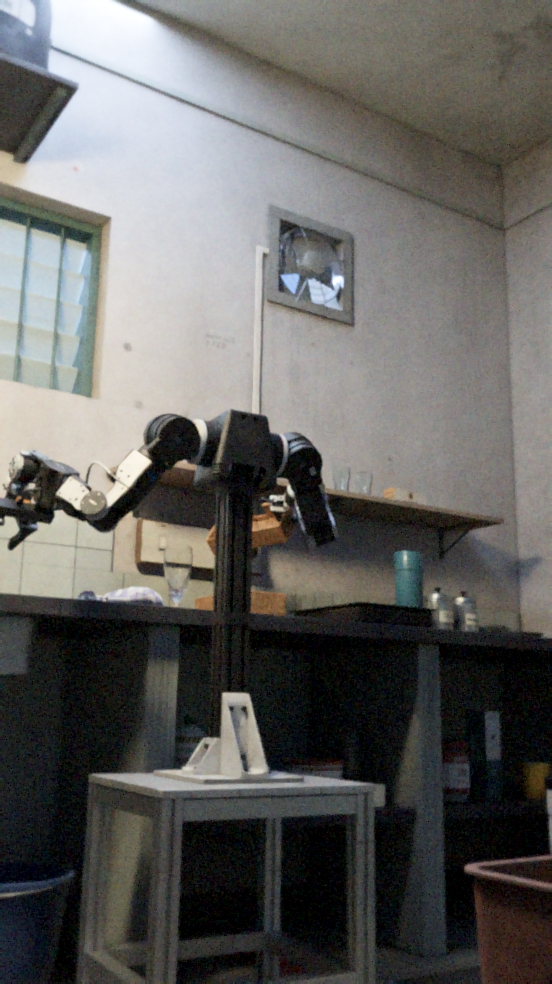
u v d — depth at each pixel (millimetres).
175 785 1711
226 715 1865
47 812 2462
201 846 2682
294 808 1735
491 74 3428
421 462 3435
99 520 1894
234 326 3085
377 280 3483
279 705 2911
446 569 3404
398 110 3640
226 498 1996
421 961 2366
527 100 3569
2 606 1937
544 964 851
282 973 2222
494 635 2697
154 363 2892
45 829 2452
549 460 3556
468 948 2507
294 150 3375
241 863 2741
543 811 2756
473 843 3235
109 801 1841
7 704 2457
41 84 2442
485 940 911
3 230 2847
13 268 2848
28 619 2053
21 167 2767
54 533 2601
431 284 3639
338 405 3267
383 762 2638
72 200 2840
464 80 3462
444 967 2315
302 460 2080
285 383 3157
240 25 3206
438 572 3380
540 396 3640
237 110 3263
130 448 2792
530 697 3339
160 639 2163
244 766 1878
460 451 3557
